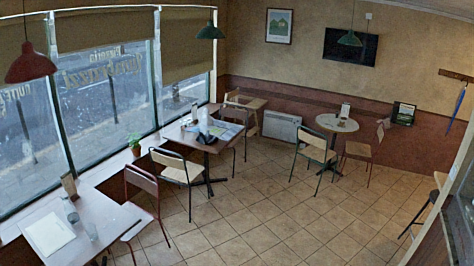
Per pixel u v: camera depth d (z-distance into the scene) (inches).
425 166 122.42
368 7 112.20
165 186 119.67
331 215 103.75
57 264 43.31
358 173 133.71
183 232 93.38
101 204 64.72
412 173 127.30
